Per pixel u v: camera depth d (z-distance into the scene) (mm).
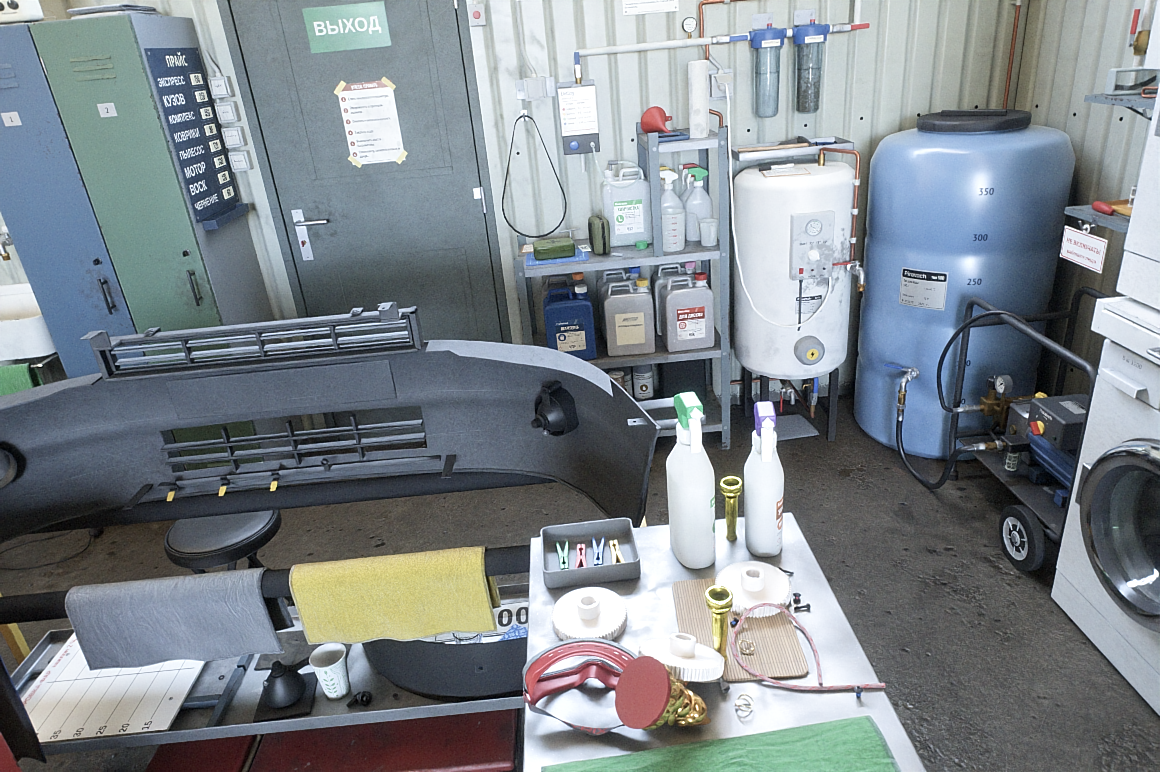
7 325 2807
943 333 2741
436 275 3224
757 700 936
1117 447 1816
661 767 855
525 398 1712
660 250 2811
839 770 832
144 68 2420
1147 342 1677
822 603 1080
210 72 2858
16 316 3176
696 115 2686
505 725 1838
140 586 1496
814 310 2847
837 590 2341
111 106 2451
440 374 1740
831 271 2763
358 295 3244
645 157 3052
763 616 1060
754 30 2883
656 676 854
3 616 1491
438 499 3017
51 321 2737
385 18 2810
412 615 1523
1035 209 2531
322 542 2815
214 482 1789
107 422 1744
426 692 1686
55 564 2836
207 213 2736
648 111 2883
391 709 1641
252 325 1616
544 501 2937
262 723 1640
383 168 3033
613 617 1069
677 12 2845
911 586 2329
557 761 881
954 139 2579
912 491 2785
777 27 2882
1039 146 2478
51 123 2465
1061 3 2710
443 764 1753
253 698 1746
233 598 1490
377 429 1762
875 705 914
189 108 2678
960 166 2510
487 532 2782
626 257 2849
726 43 2826
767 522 1153
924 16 2890
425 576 1491
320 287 3222
